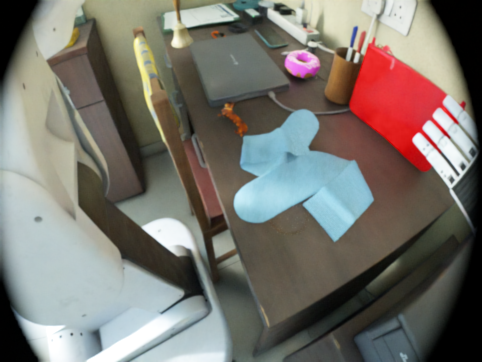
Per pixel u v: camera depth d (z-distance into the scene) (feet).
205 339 1.915
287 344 2.906
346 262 1.052
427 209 1.204
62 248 0.658
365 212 1.210
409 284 1.365
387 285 2.614
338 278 1.010
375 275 2.160
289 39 2.590
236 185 1.337
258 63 2.081
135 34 1.941
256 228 1.171
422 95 1.193
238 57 2.161
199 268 2.290
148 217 4.105
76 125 1.118
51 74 0.829
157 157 4.998
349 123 1.660
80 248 0.701
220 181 1.357
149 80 1.420
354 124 1.654
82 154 1.117
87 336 2.124
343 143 1.533
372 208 1.223
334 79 1.710
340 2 2.250
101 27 3.147
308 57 2.074
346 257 1.067
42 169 0.577
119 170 3.630
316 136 1.577
